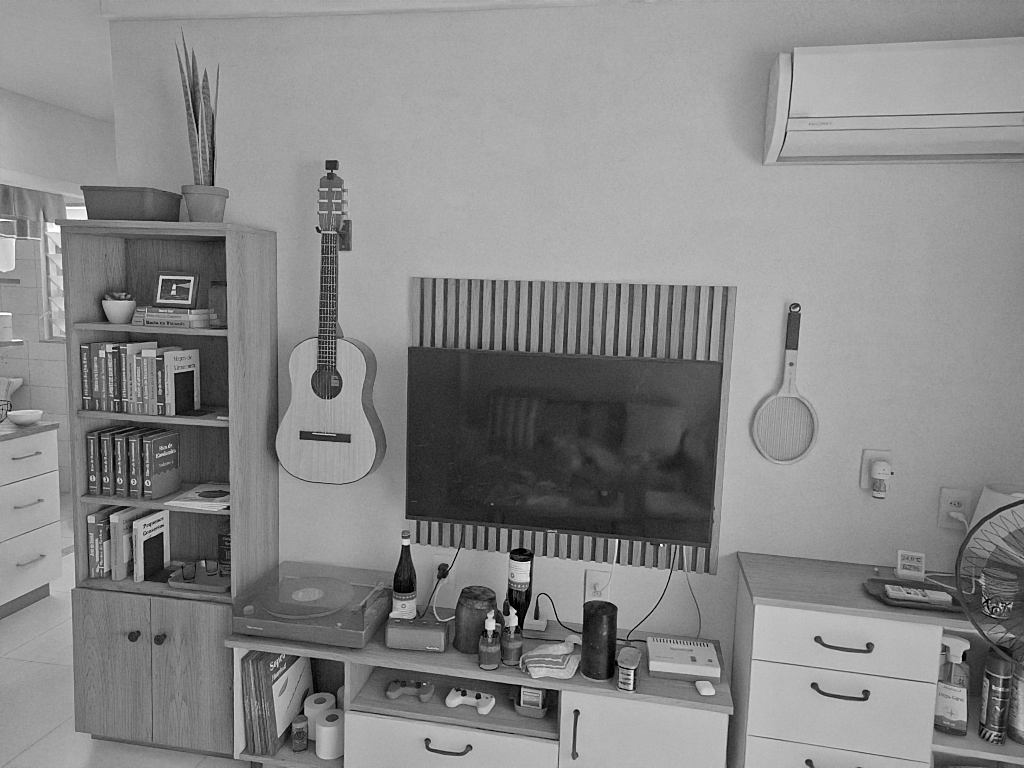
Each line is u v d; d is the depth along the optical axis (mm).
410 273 2400
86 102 3904
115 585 2428
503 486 2238
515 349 2350
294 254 2470
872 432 2185
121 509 2571
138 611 2399
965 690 1974
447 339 2375
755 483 2267
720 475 2259
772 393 2226
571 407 2168
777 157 2070
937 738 1976
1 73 3427
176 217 2434
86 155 4229
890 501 2199
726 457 2275
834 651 1938
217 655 2362
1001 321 2087
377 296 2431
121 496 2428
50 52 3069
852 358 2172
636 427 2138
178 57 2230
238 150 2464
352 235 2423
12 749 2517
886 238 2117
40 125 3916
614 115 2220
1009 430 2116
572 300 2283
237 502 2321
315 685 2585
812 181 2136
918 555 2113
